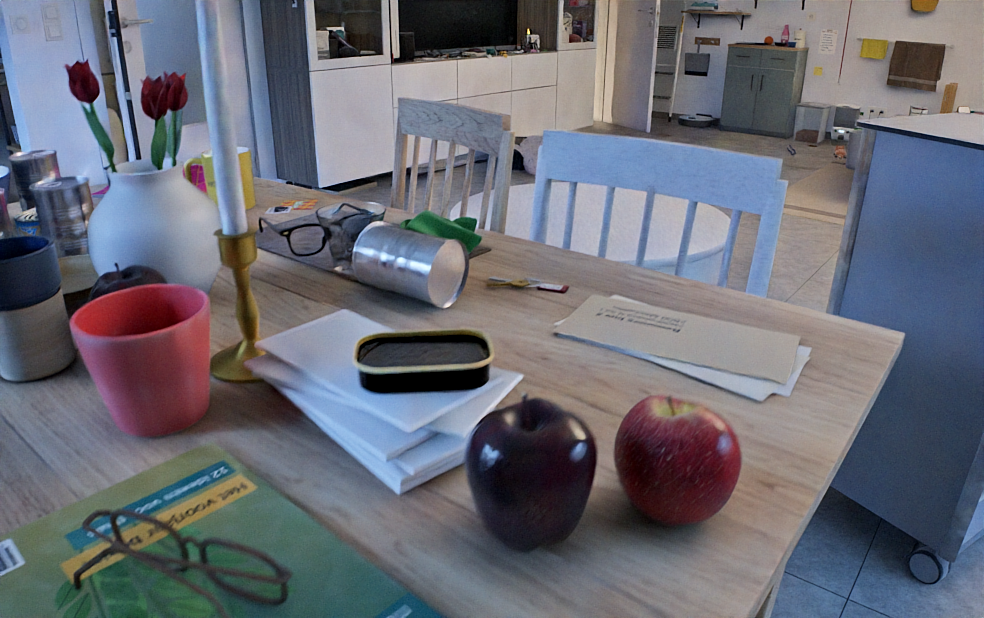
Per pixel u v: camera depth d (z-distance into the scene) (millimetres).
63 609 377
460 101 4675
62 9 3015
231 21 3671
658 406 459
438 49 4755
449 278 780
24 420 566
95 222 700
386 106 4180
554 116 5578
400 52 4305
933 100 5650
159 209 699
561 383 627
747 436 547
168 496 472
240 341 653
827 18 5968
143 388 516
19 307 597
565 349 688
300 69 3745
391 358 529
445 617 385
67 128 3187
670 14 6863
